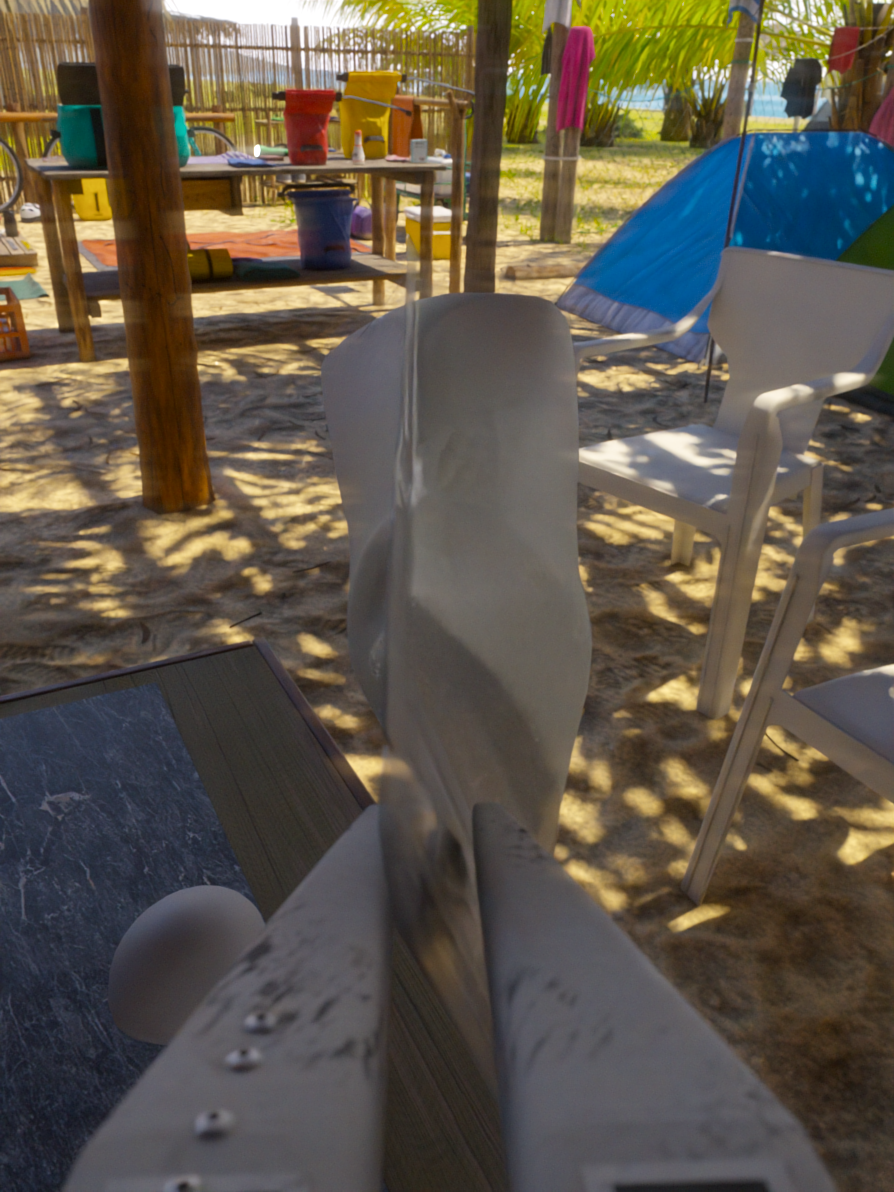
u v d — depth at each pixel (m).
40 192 4.358
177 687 0.696
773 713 1.323
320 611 2.322
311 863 0.544
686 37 8.558
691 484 1.944
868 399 3.847
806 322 2.124
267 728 0.655
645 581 2.503
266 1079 0.073
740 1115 0.068
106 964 0.479
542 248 7.237
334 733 1.900
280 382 4.000
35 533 2.668
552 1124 0.068
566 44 6.876
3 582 2.413
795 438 2.166
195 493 2.757
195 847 0.552
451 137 9.953
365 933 0.098
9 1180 0.386
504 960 0.093
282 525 2.763
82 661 2.103
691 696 2.036
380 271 4.780
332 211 4.676
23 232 7.384
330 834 0.565
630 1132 0.067
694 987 1.386
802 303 2.127
